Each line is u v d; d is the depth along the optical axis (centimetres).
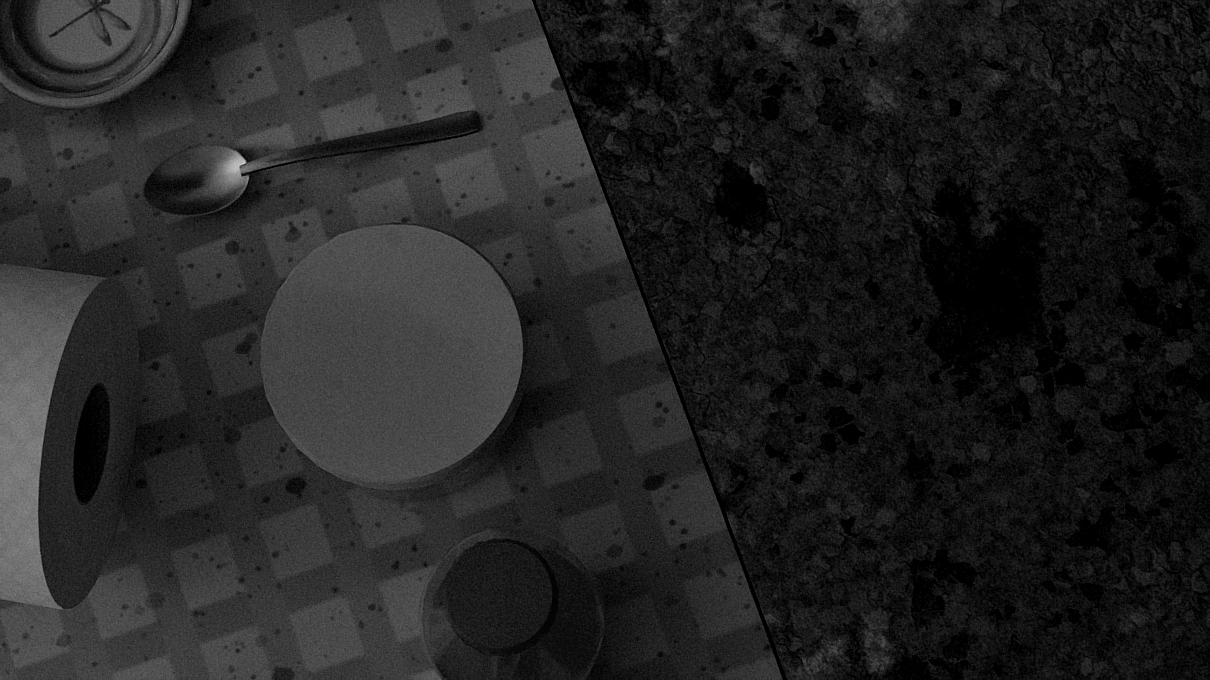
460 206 83.7
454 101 84.8
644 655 79.4
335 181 84.0
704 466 81.1
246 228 83.6
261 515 80.8
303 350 74.3
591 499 80.8
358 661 79.4
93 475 76.9
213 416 81.8
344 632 79.7
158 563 80.4
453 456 73.4
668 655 79.4
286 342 74.4
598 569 80.2
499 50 85.3
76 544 74.5
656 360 82.1
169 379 82.1
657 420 81.6
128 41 84.7
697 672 79.2
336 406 73.8
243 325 82.6
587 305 82.7
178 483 81.1
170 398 81.9
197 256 83.3
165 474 81.2
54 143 84.6
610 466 81.1
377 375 74.1
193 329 82.6
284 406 73.9
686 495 80.8
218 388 82.0
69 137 84.6
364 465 73.3
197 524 80.7
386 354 74.3
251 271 83.2
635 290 82.8
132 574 80.3
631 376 82.0
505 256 83.2
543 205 83.7
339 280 75.0
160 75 85.2
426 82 85.0
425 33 85.5
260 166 83.2
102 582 80.2
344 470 73.3
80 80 84.1
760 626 79.6
